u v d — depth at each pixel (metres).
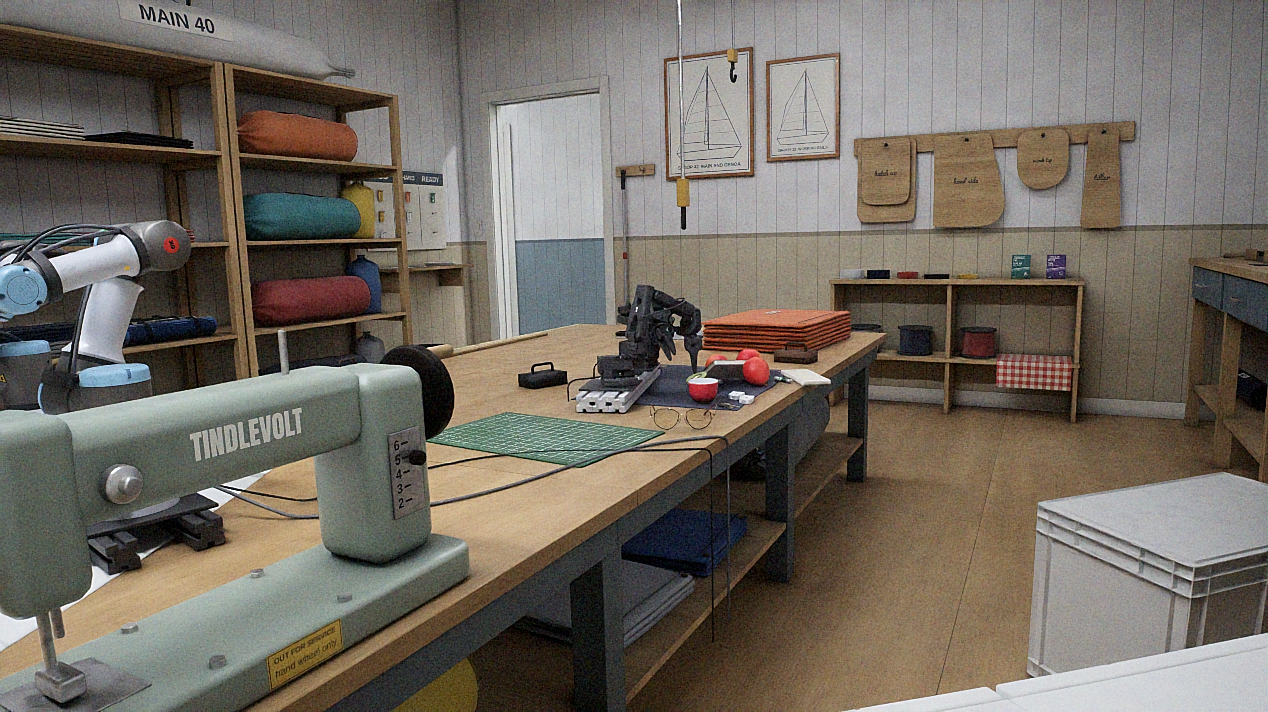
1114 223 4.216
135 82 3.917
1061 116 4.305
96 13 3.316
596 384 2.034
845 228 4.942
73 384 1.114
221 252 3.950
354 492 0.902
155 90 4.013
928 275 4.538
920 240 4.748
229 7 4.354
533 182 7.647
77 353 1.126
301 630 0.767
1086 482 3.237
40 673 0.639
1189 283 4.139
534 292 7.825
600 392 1.958
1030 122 4.381
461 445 1.637
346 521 0.916
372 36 5.305
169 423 0.685
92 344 1.168
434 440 1.684
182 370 4.234
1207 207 4.051
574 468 1.462
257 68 4.106
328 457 0.914
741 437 1.892
